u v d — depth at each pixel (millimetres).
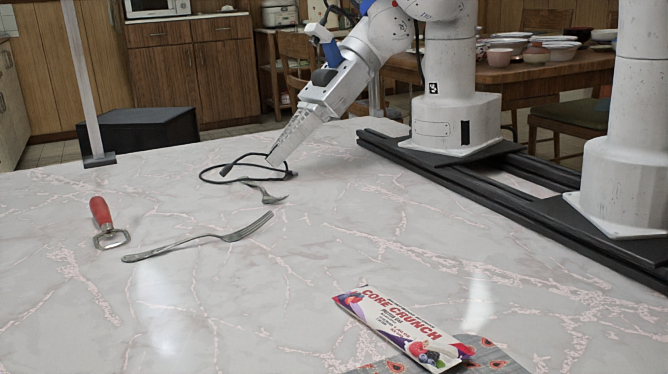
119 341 512
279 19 4424
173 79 4233
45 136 4399
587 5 4460
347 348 482
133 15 4054
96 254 693
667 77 537
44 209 860
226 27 4272
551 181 806
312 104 898
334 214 770
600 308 516
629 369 435
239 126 4569
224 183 917
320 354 476
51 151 4156
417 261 625
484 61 1982
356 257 643
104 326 538
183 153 1122
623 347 460
